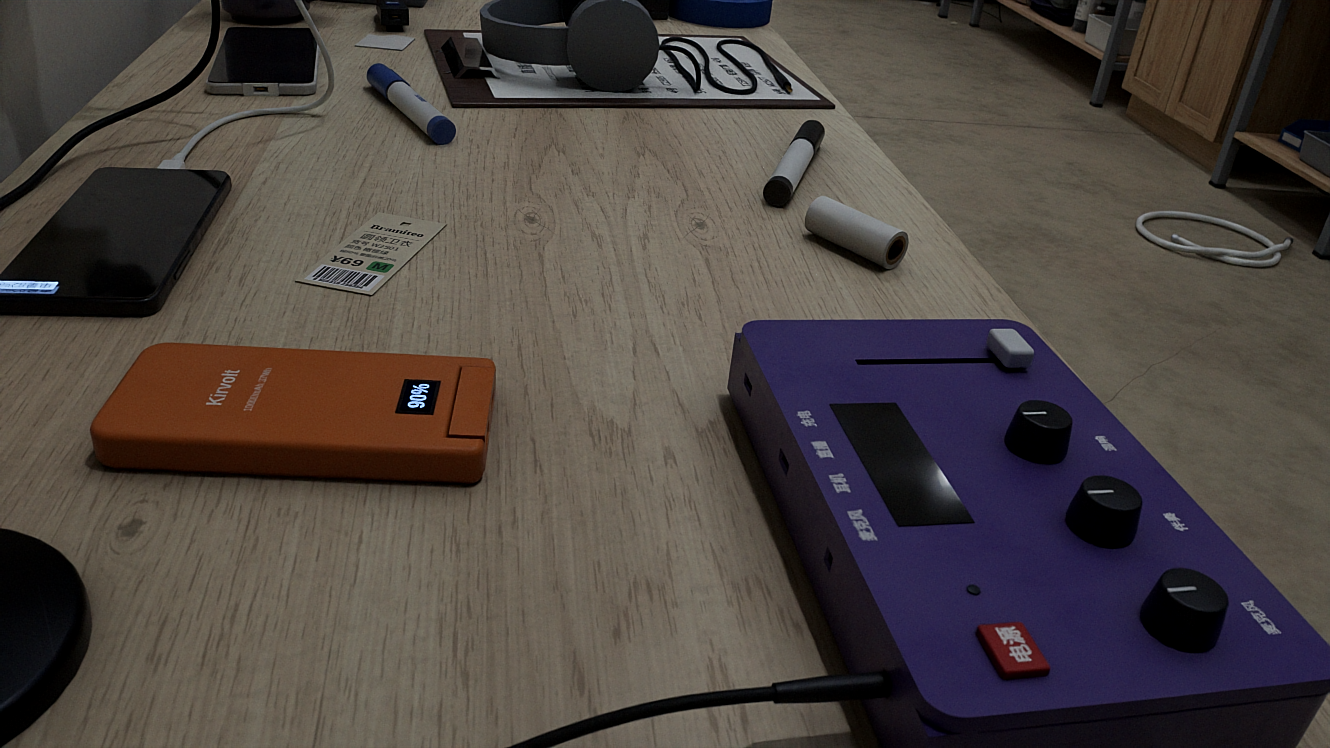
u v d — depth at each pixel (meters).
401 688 0.303
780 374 0.404
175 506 0.361
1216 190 3.166
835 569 0.331
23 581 0.305
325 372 0.413
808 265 0.580
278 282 0.507
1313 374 2.181
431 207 0.601
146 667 0.300
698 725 0.302
